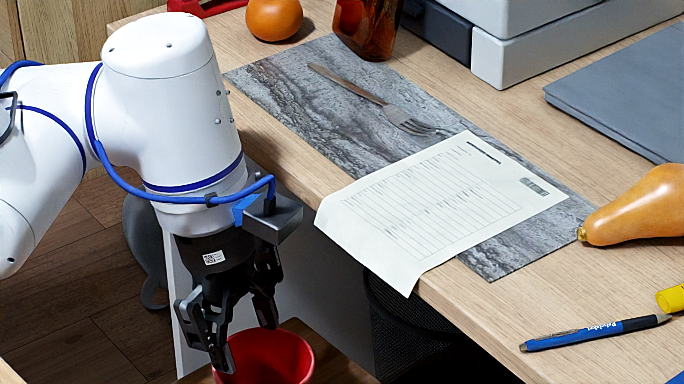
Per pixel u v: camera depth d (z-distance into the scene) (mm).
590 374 1252
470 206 1439
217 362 1516
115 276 2546
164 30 1371
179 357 2045
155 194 1421
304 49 1682
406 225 1417
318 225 1459
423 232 1407
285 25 1674
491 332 1297
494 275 1355
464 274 1361
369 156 1510
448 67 1651
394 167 1493
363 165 1498
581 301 1328
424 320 2269
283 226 1398
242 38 1708
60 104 1391
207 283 1473
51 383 2335
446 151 1515
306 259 2096
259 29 1678
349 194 1461
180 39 1347
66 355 2387
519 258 1375
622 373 1253
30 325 2447
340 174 1490
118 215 2686
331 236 1443
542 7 1585
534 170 1487
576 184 1471
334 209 1445
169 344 2405
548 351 1276
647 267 1365
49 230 2653
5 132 1293
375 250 1400
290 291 2108
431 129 1532
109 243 2620
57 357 2384
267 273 1566
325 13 1752
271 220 1401
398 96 1600
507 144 1529
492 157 1505
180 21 1380
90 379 2342
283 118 1569
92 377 2345
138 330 2434
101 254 2595
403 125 1552
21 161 1306
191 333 1491
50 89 1402
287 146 1531
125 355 2385
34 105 1380
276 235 1399
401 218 1425
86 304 2488
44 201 1323
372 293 2047
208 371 1690
